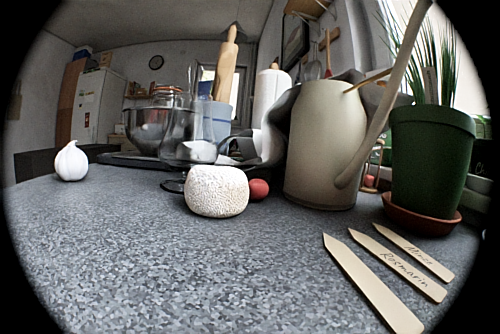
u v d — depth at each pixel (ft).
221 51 1.495
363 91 0.555
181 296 0.177
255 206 0.551
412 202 0.366
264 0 4.509
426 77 0.285
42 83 3.641
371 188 0.849
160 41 7.393
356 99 0.518
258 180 0.565
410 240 0.302
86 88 5.295
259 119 1.597
